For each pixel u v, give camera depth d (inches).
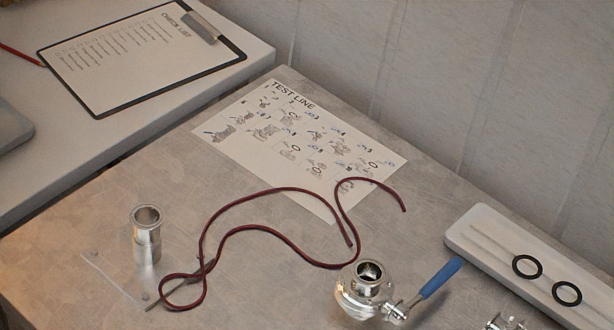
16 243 50.96
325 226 56.41
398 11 61.53
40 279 49.61
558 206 61.54
